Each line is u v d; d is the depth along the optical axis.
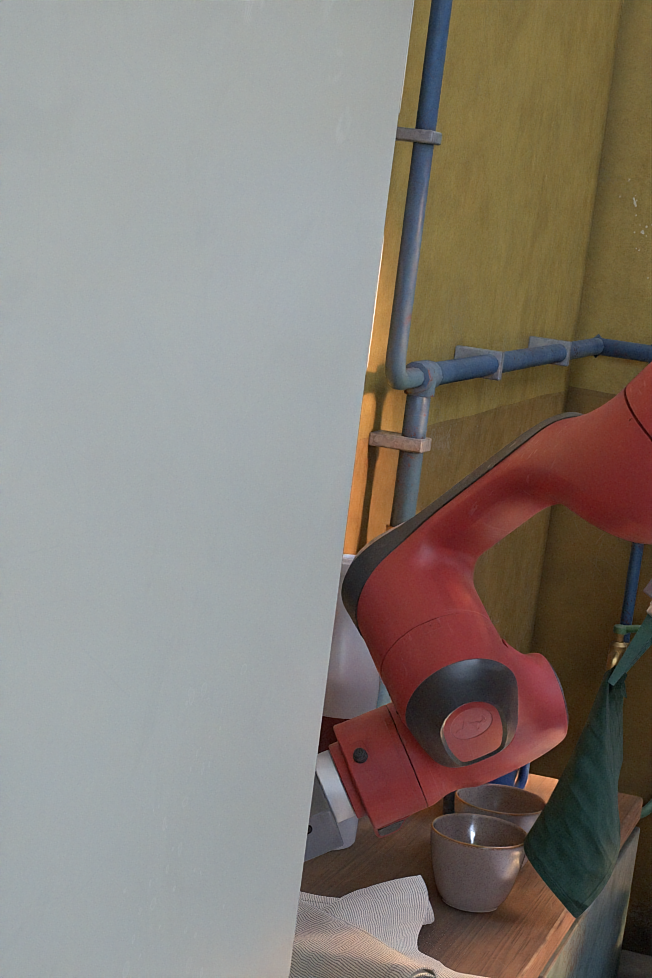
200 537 0.356
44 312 0.281
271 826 0.426
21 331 0.276
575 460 1.361
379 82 0.411
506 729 1.445
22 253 0.272
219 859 0.396
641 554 3.718
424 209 2.396
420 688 1.416
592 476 1.343
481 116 2.839
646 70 3.676
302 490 0.407
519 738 1.491
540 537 3.776
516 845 1.721
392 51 0.416
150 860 0.359
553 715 1.494
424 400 2.548
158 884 0.365
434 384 2.550
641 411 1.320
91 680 0.320
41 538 0.293
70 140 0.280
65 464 0.297
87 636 0.315
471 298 2.959
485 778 1.509
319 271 0.394
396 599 1.463
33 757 0.303
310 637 0.430
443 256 2.768
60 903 0.323
